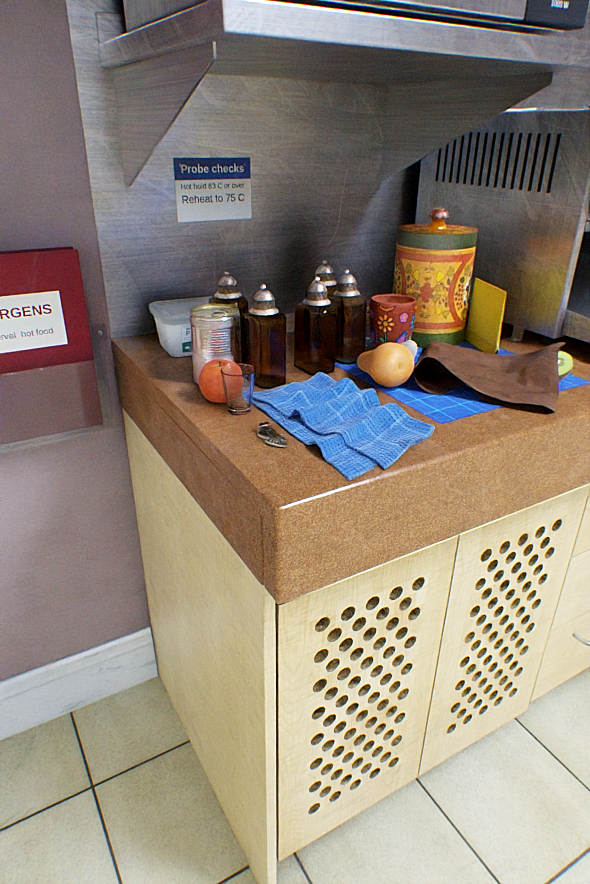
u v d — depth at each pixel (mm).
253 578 745
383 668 935
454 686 1080
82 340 1039
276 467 699
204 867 1118
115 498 1261
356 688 919
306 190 1190
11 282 947
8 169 929
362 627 863
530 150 1035
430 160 1239
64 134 947
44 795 1233
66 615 1319
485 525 915
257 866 1064
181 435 861
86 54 916
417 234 1014
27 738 1348
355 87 1154
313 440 754
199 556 937
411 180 1305
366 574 816
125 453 1230
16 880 1094
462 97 1034
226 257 1163
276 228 1191
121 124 964
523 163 1052
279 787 924
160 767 1291
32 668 1331
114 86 952
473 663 1081
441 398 885
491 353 1027
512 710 1256
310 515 651
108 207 1020
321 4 677
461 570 933
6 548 1183
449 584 932
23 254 939
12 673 1309
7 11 851
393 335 1012
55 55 900
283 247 1216
